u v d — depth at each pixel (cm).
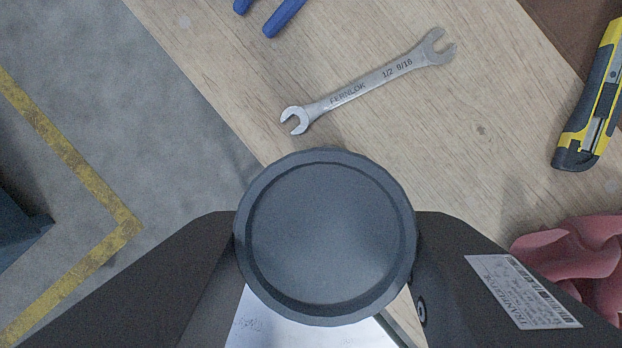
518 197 31.1
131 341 5.6
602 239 26.9
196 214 125.6
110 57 120.2
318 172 8.7
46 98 123.7
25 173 127.8
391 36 30.1
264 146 32.1
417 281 8.9
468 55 29.8
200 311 6.5
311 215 8.8
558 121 30.0
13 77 123.5
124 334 5.7
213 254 7.9
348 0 29.9
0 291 134.9
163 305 6.4
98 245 129.5
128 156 124.4
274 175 8.5
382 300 8.7
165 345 5.5
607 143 28.4
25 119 125.1
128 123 122.8
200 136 121.7
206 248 8.1
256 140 32.0
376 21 30.0
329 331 35.4
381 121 31.1
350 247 8.9
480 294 6.5
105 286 6.9
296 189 8.8
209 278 7.1
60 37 120.4
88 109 123.1
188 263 7.6
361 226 8.8
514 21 29.2
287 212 8.9
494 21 29.3
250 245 9.0
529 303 6.2
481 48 29.7
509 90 30.0
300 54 30.8
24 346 5.6
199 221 9.4
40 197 128.7
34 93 123.7
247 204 8.6
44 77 122.7
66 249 130.7
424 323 8.2
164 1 31.0
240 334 36.1
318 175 8.7
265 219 8.9
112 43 119.5
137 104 121.7
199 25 31.0
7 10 120.5
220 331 7.8
